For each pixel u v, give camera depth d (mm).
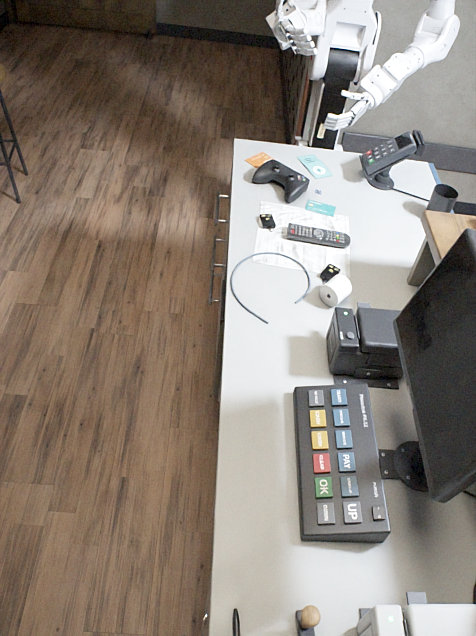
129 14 4358
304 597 832
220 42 4590
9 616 1536
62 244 2636
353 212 1543
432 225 1199
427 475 761
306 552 880
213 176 3185
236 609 801
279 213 1493
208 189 3090
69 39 4288
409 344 889
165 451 1963
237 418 1038
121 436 1982
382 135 2856
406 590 855
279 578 847
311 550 883
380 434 1052
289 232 1411
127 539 1734
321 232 1430
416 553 899
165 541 1746
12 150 2737
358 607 830
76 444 1937
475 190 3098
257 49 4582
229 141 3478
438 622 720
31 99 3560
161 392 2132
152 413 2063
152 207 2916
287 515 919
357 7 1749
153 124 3511
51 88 3693
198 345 2315
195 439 2011
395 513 944
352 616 820
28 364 2142
